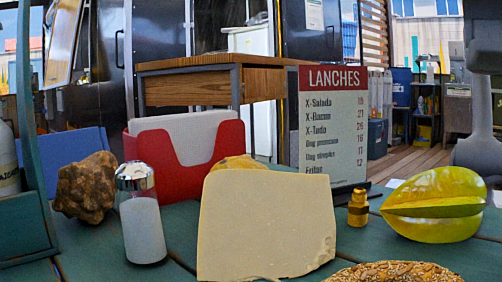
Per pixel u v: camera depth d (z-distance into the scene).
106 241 0.291
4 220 0.216
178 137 0.401
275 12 2.806
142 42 2.002
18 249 0.225
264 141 3.116
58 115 4.108
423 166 3.075
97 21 2.357
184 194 0.406
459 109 3.551
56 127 4.372
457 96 3.874
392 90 4.260
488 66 0.266
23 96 0.244
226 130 0.434
